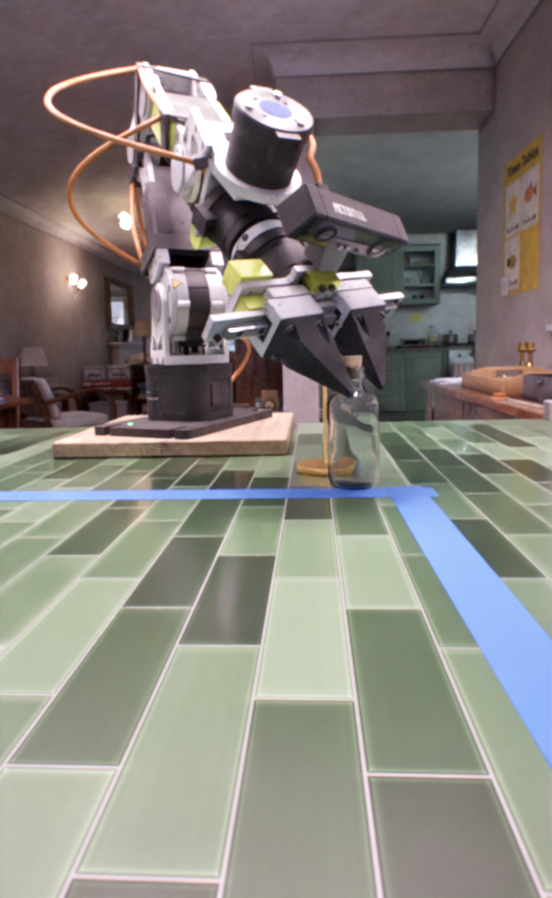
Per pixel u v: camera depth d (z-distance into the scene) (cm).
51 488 47.4
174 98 63.4
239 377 425.9
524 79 242.1
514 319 259.1
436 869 12.1
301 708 17.6
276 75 280.2
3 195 512.0
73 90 312.5
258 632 22.4
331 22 254.0
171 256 71.2
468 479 46.8
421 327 754.3
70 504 42.2
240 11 243.8
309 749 15.8
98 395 701.7
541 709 17.2
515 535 32.9
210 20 249.9
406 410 710.2
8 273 539.6
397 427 77.7
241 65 290.1
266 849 12.7
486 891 11.6
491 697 17.9
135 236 73.2
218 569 28.9
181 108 61.7
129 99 325.5
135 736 16.5
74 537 34.6
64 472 53.8
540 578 26.8
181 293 64.4
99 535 34.8
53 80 300.5
